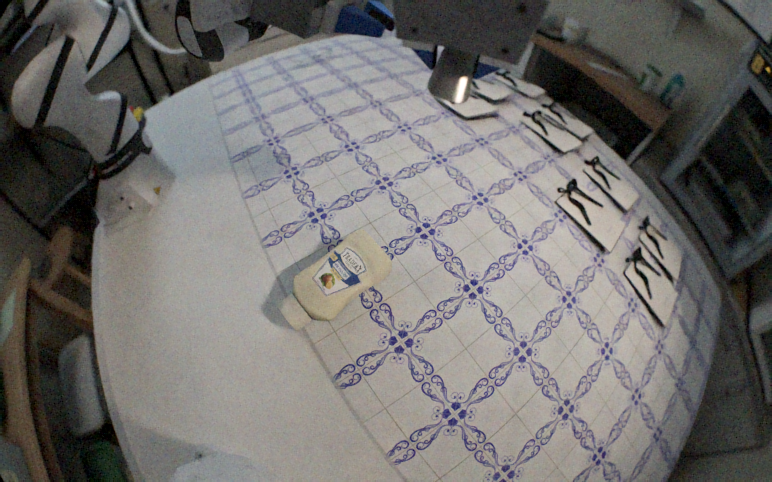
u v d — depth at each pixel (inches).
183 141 18.94
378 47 30.19
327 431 10.14
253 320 12.34
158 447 7.87
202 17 5.16
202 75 40.88
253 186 16.55
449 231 15.91
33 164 17.67
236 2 5.92
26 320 8.47
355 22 6.53
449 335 12.84
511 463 9.62
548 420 10.70
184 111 21.57
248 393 10.51
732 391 14.38
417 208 16.56
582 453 9.57
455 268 14.72
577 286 14.71
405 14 5.38
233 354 11.33
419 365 12.01
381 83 24.43
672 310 14.18
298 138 19.21
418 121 21.28
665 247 16.78
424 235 15.62
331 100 22.22
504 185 18.35
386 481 9.14
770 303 9.89
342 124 20.36
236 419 9.76
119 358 9.70
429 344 12.55
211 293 12.73
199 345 11.24
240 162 17.64
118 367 9.41
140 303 11.67
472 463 9.68
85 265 32.86
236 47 9.78
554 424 10.57
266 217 15.40
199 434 8.94
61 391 15.00
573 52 26.17
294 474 8.86
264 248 14.36
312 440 9.84
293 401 10.65
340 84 23.92
